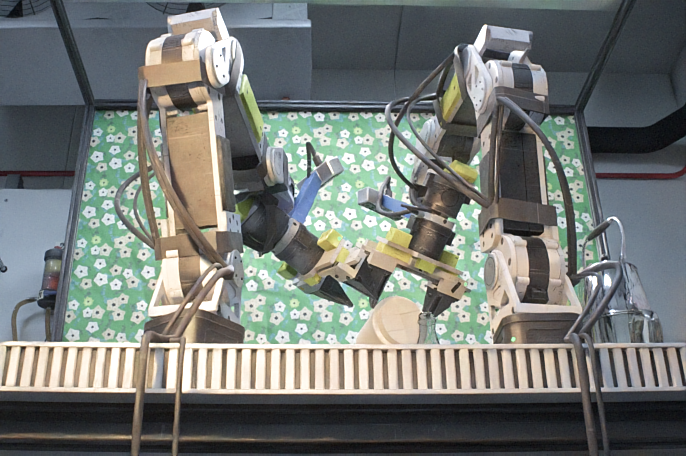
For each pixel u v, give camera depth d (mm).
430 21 2675
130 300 1785
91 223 1867
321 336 1762
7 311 2310
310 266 1226
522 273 923
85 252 1834
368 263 1247
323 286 1290
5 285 2346
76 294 1787
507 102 973
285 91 2337
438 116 1219
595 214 1897
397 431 742
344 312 1789
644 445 771
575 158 1990
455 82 1159
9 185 2517
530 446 767
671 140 2622
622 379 729
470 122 1209
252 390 713
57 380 712
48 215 2453
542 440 744
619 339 1080
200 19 1005
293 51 2190
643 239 2597
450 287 1300
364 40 2752
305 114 2022
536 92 1012
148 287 1800
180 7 2186
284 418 754
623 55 2820
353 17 2656
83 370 717
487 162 1010
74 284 1798
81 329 1751
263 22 2111
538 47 2785
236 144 1128
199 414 753
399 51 2802
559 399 739
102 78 2275
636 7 2616
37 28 2096
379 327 1261
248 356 728
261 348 732
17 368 717
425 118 2028
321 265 1208
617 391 723
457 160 1268
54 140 2718
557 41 2759
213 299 877
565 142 2010
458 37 2742
